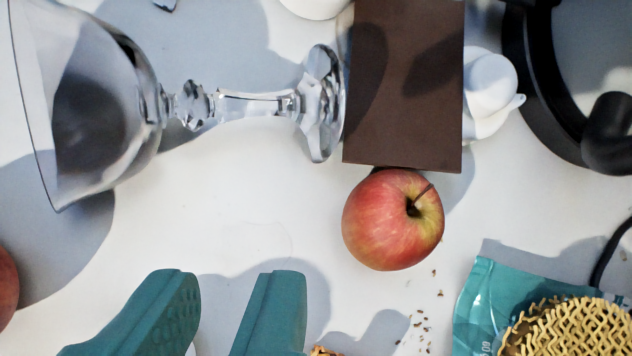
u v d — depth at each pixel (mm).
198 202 271
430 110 260
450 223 312
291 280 100
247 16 267
